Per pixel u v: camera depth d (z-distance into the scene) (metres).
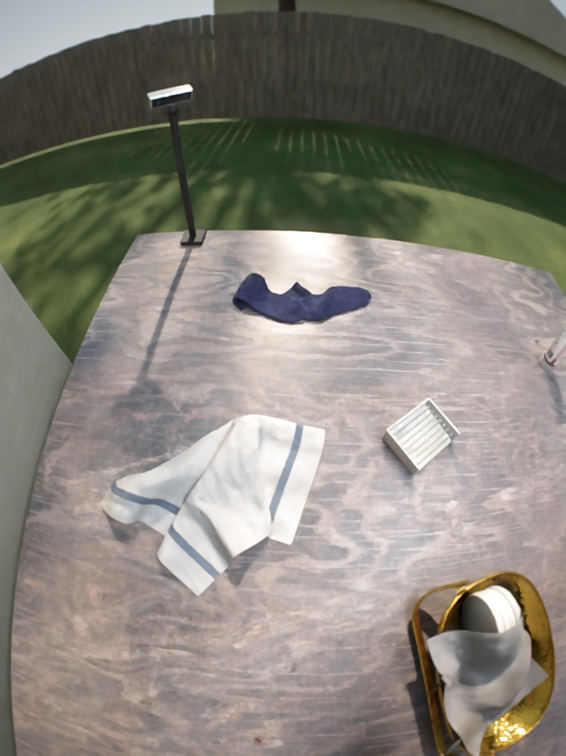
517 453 0.517
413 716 0.291
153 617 0.373
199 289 0.706
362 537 0.449
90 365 0.595
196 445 0.495
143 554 0.422
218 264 0.753
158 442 0.519
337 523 0.461
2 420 0.490
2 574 0.424
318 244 0.804
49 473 0.475
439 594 0.397
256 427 0.500
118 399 0.558
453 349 0.639
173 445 0.518
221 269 0.743
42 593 0.365
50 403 0.652
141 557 0.420
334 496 0.483
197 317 0.662
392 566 0.425
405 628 0.373
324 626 0.379
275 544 0.443
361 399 0.572
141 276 0.732
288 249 0.788
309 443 0.516
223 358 0.610
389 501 0.478
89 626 0.351
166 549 0.413
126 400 0.557
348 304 0.683
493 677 0.272
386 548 0.440
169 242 0.804
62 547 0.412
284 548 0.440
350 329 0.655
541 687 0.253
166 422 0.539
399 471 0.504
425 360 0.621
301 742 0.276
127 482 0.445
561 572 0.391
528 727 0.210
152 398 0.562
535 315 0.715
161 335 0.636
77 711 0.265
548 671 0.262
